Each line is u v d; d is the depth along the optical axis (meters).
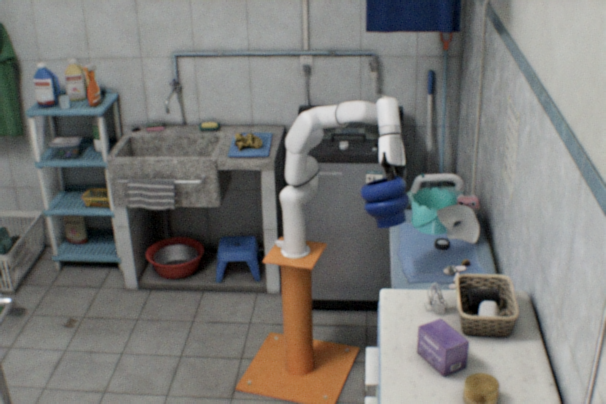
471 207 3.201
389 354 2.045
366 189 2.679
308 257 3.362
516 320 2.167
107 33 4.197
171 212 4.665
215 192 4.026
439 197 3.219
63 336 3.951
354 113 2.797
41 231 4.708
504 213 2.801
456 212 3.050
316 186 3.317
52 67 4.305
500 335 2.094
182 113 4.378
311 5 4.058
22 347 3.864
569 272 1.859
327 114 2.949
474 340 2.089
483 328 2.084
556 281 1.990
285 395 3.504
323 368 3.676
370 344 3.859
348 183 3.785
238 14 4.105
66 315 4.125
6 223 4.785
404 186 2.681
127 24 4.168
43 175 4.287
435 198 3.226
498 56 2.946
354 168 3.748
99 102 4.164
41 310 4.169
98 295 4.302
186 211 4.654
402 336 2.116
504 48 2.810
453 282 2.759
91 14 4.154
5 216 4.763
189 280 4.358
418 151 4.381
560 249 1.955
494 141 3.046
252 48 4.184
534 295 2.258
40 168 4.256
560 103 1.999
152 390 3.563
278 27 4.123
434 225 3.084
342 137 4.168
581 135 1.793
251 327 4.010
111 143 4.460
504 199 2.805
